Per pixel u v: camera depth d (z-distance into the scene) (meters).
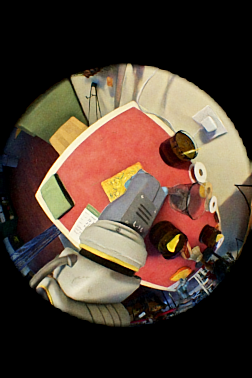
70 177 0.237
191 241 0.286
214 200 0.247
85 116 0.701
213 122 0.089
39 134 0.399
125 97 0.245
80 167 0.237
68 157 0.232
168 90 0.114
